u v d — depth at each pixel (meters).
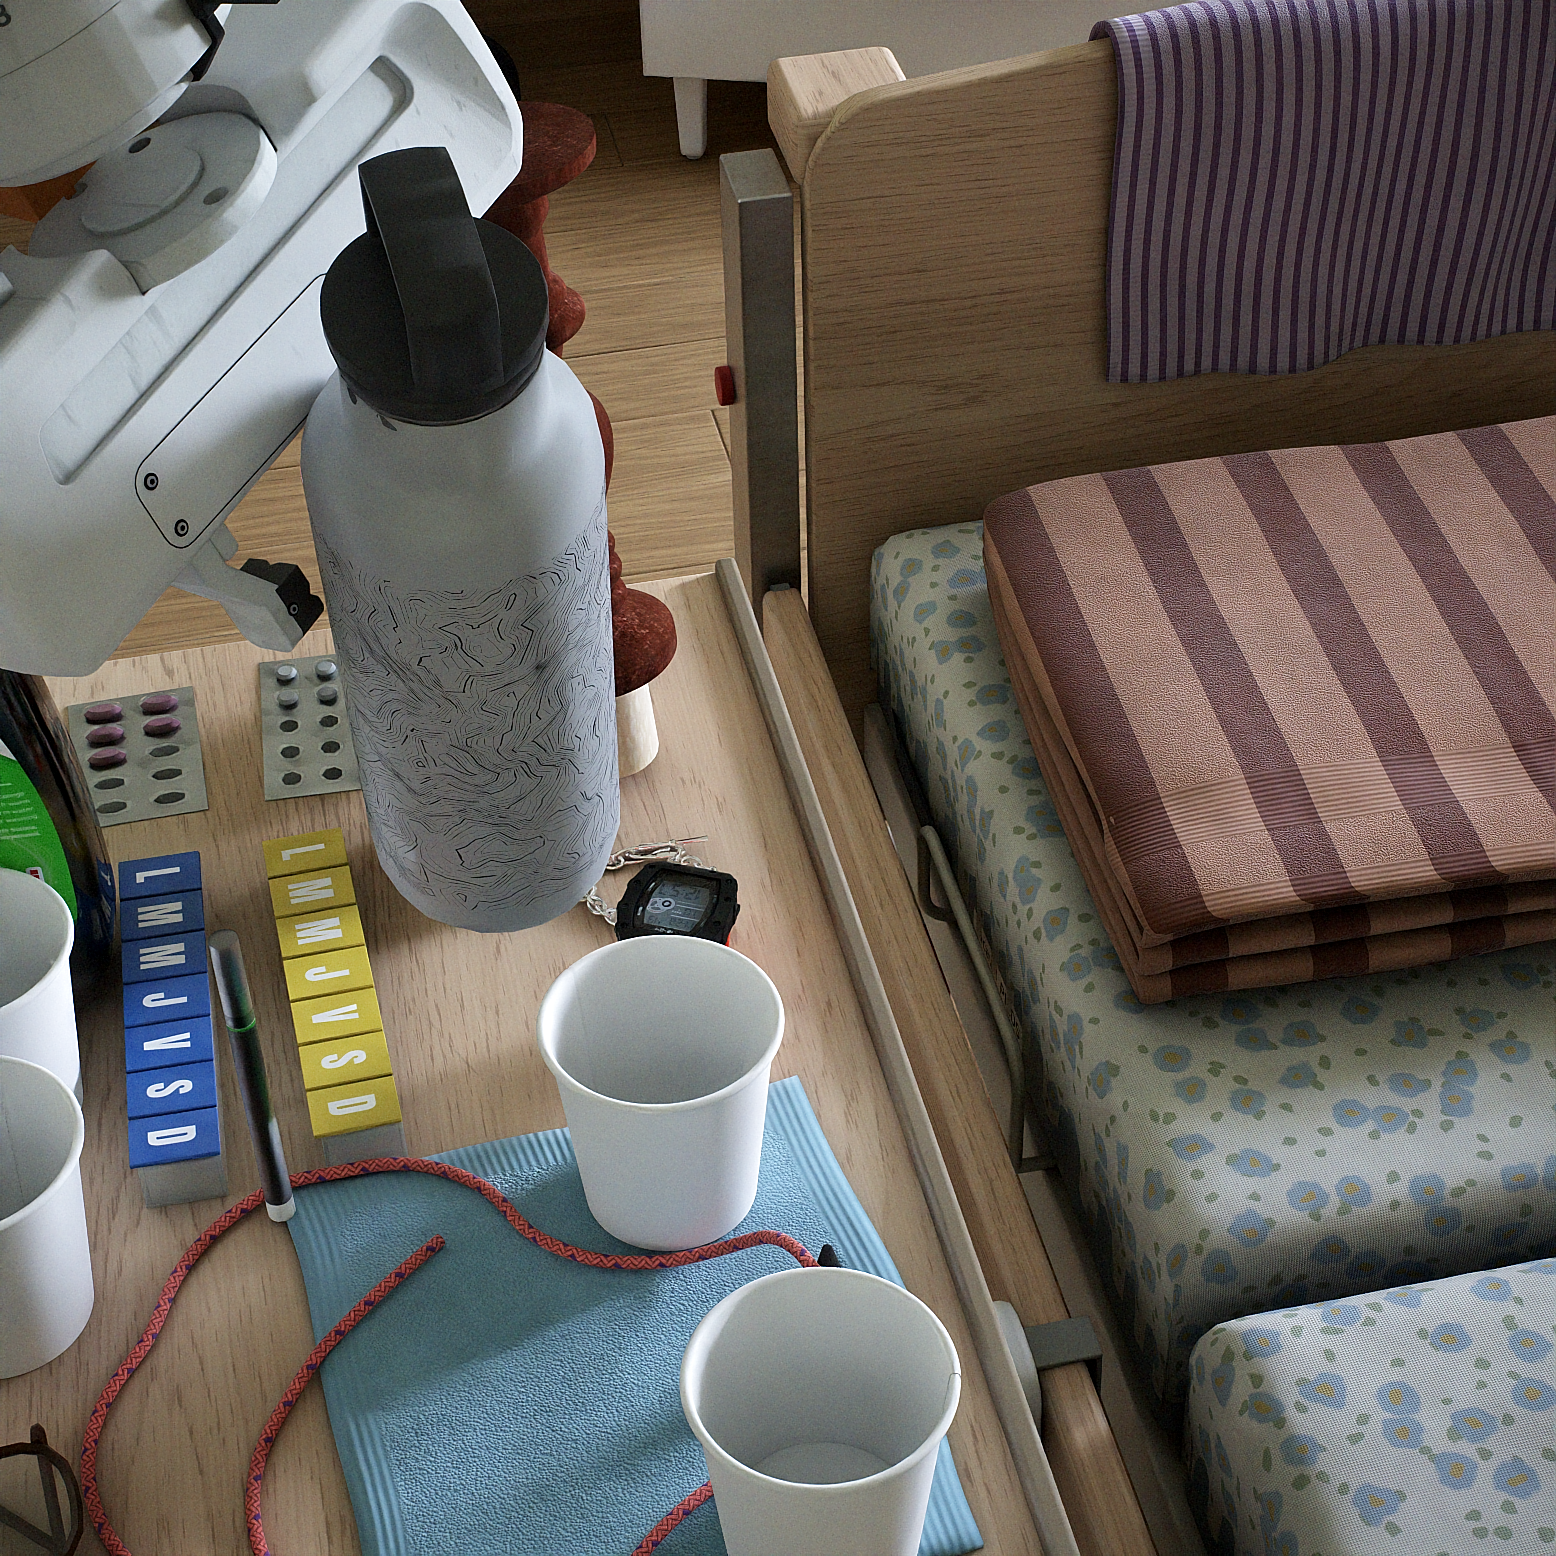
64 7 0.603
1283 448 1.813
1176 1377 1.369
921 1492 0.889
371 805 0.804
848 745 1.673
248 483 0.693
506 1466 0.964
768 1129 1.075
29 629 0.649
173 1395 0.992
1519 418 1.839
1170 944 1.399
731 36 3.044
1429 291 1.739
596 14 3.469
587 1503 0.952
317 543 0.702
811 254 1.650
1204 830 1.416
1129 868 1.408
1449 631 1.523
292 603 0.721
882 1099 1.089
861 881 1.594
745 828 1.207
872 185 1.630
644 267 3.020
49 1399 0.992
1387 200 1.694
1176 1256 1.327
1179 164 1.650
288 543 2.665
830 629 1.829
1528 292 1.768
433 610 0.690
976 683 1.627
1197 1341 1.302
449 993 1.137
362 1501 0.954
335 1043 1.086
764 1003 1.015
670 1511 0.944
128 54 0.616
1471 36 1.636
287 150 0.687
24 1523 0.954
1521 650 1.512
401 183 0.631
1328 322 1.729
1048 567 1.585
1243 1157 1.354
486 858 0.794
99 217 0.672
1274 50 1.613
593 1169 1.013
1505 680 1.493
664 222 3.090
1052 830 1.531
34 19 0.602
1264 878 1.387
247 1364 1.001
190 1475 0.967
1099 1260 1.462
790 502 1.765
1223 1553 1.312
